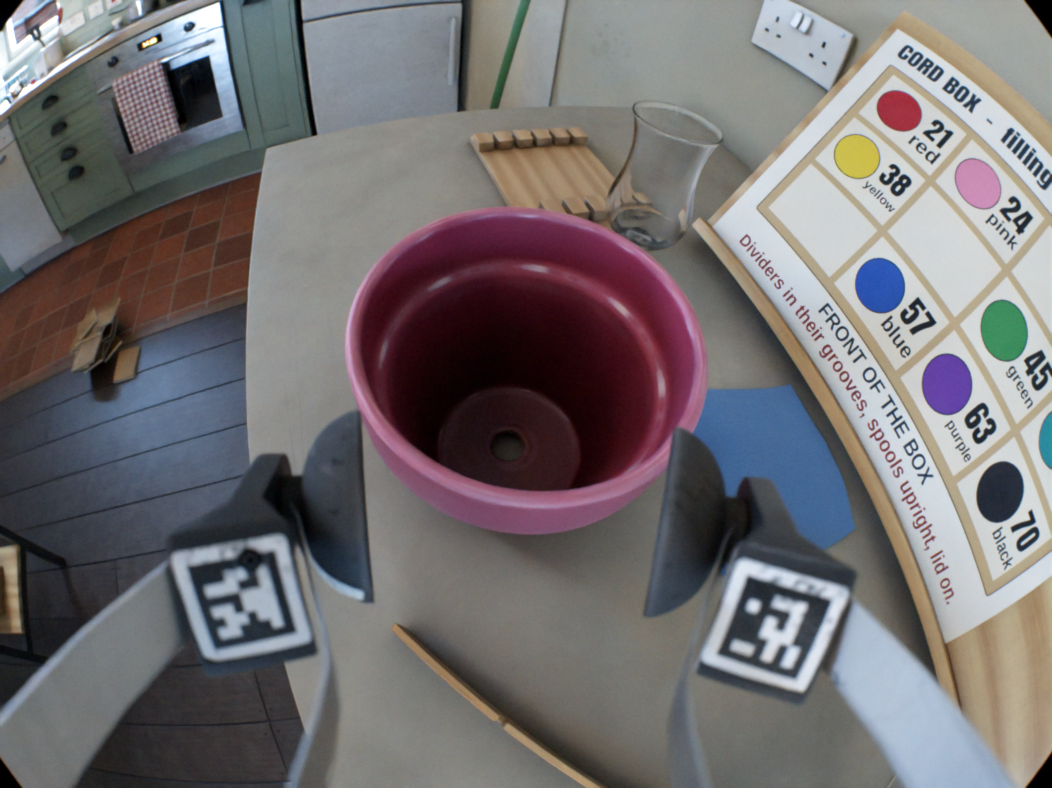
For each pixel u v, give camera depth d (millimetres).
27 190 936
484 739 191
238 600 53
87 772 438
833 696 206
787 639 52
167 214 1498
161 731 609
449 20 1302
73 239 1343
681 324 186
